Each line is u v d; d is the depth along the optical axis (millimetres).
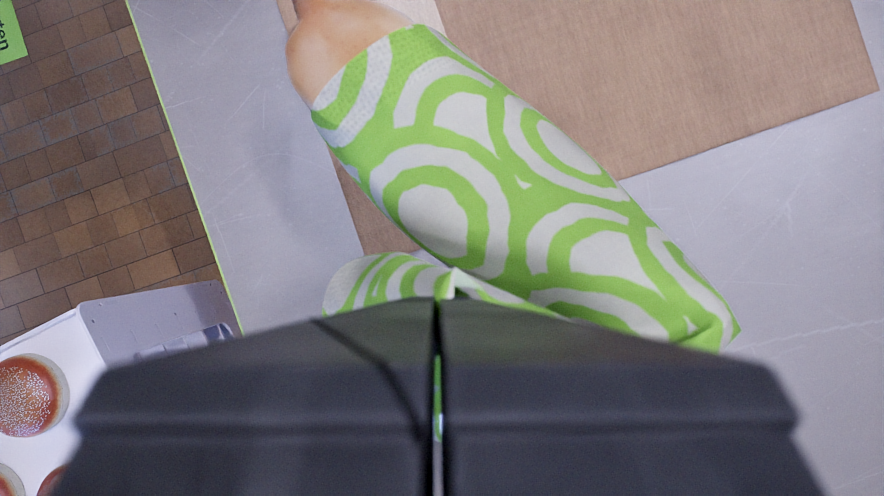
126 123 1104
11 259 1127
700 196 313
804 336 313
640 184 315
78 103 1108
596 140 311
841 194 309
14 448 726
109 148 1108
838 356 313
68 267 1122
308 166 324
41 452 724
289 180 325
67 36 1103
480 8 312
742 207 312
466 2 312
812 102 305
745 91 306
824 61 304
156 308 860
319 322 72
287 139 324
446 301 113
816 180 310
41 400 685
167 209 1107
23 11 1106
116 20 1097
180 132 327
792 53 304
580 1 309
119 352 735
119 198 1111
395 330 65
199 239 1106
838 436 315
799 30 304
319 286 326
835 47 303
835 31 303
